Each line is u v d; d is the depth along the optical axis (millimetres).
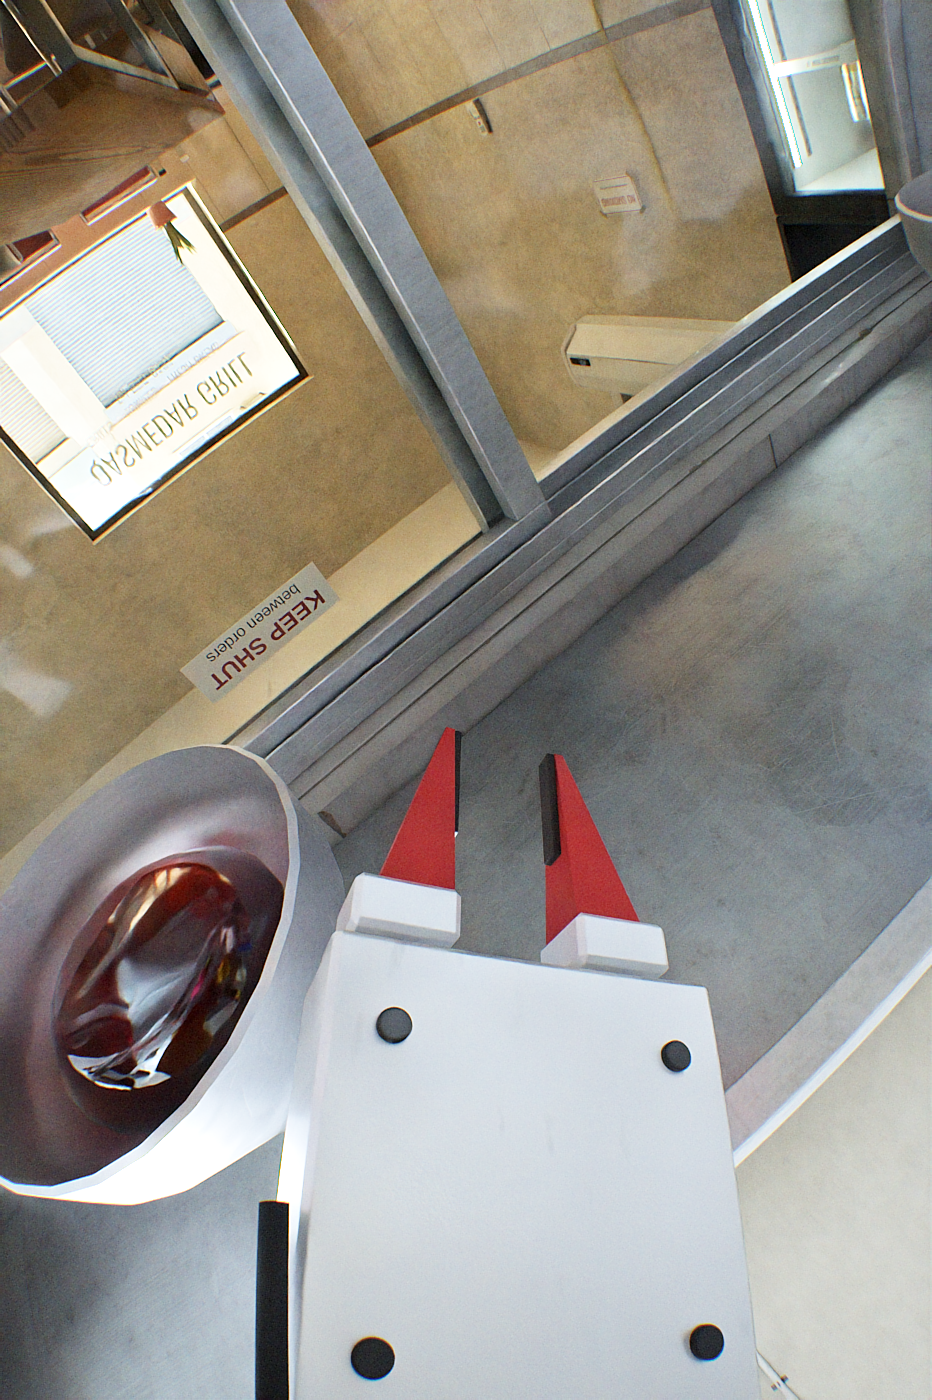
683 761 409
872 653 396
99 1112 257
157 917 320
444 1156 105
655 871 372
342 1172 98
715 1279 103
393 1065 112
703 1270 103
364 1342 82
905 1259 1314
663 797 399
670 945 342
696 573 506
